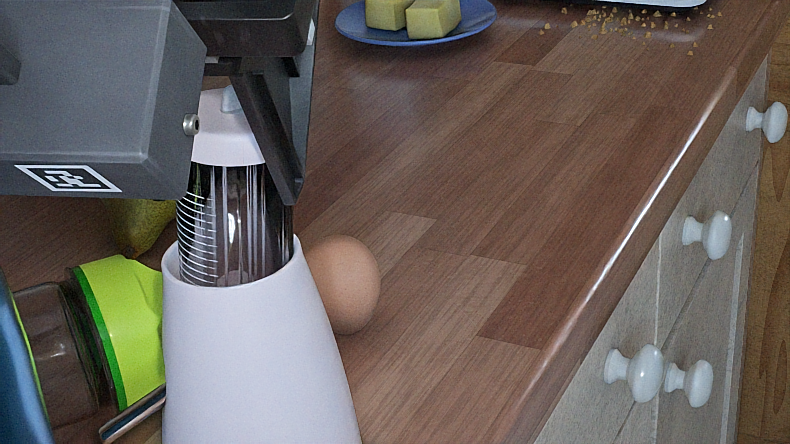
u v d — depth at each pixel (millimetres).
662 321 924
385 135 857
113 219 712
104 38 296
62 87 294
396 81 951
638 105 875
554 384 612
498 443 547
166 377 482
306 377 472
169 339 471
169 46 297
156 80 291
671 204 793
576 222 722
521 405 570
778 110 1106
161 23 295
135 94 290
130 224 705
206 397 465
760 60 1023
